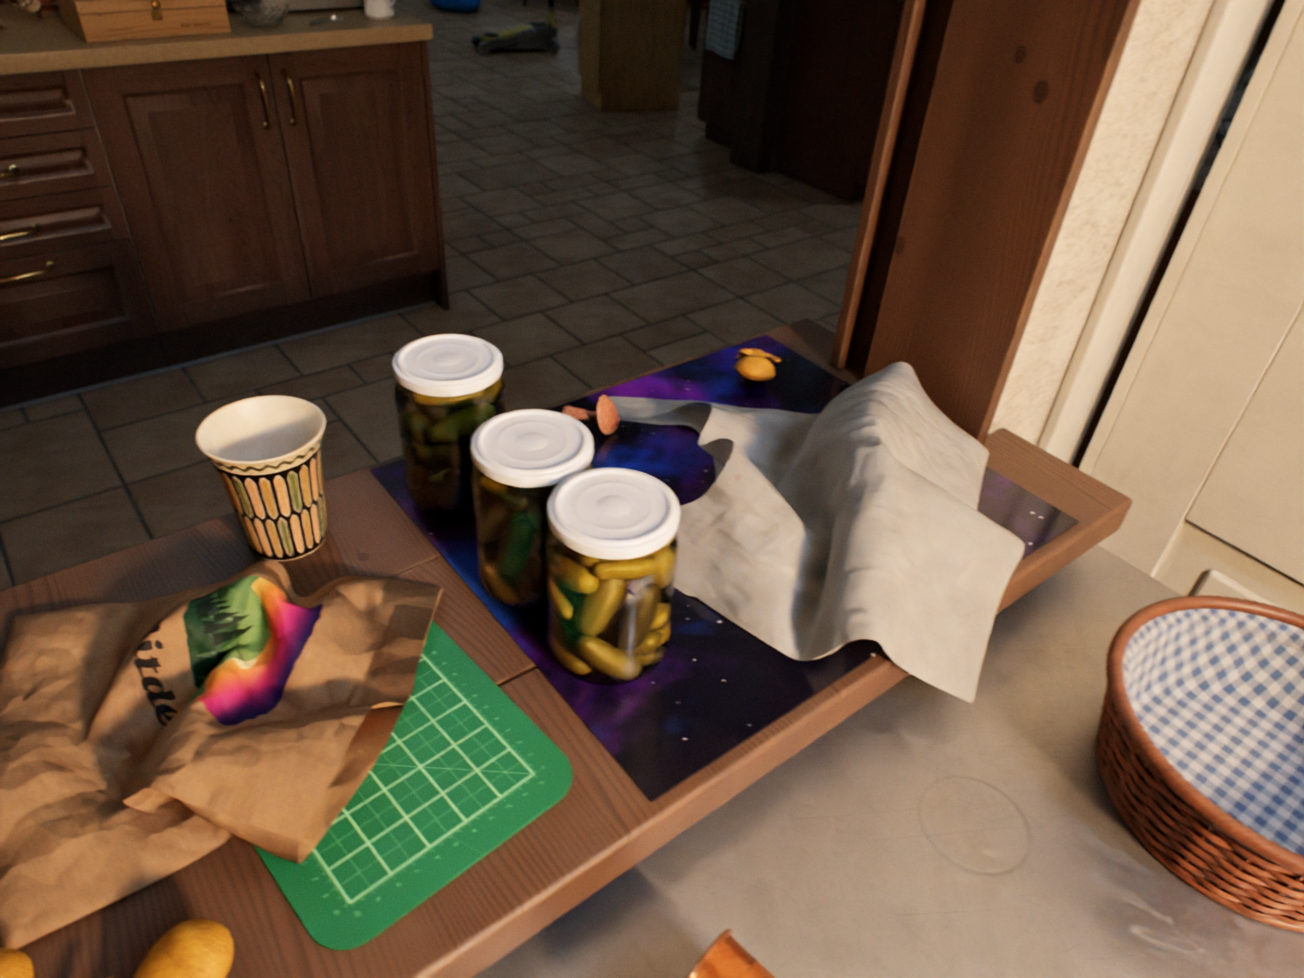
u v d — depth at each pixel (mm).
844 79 3997
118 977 461
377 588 664
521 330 3016
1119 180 815
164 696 581
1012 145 760
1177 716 735
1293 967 587
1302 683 724
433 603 666
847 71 3970
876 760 694
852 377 1001
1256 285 850
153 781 493
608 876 550
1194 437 944
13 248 2220
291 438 712
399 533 745
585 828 545
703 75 4690
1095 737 725
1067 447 1054
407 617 651
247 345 2788
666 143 4749
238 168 2446
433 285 3087
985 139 777
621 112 5156
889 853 632
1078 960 581
